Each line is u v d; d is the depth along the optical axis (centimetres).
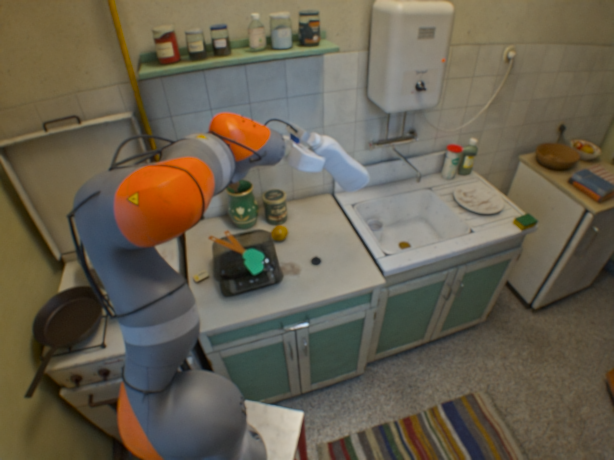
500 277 170.8
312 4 115.3
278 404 174.9
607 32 157.4
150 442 56.5
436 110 158.6
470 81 153.7
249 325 121.6
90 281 54.9
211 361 129.0
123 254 54.1
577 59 162.9
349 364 166.9
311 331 136.0
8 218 113.8
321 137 100.0
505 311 211.6
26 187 117.4
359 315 139.3
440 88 128.2
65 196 124.4
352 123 150.2
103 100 113.9
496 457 147.8
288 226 152.0
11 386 94.4
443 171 175.1
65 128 108.2
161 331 53.8
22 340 106.6
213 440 58.7
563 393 168.0
